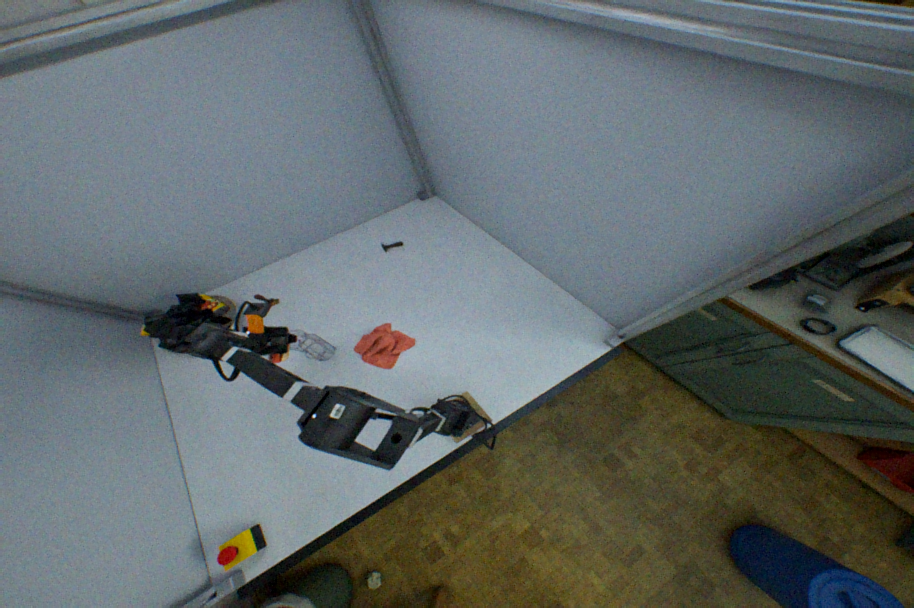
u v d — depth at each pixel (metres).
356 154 1.058
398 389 0.925
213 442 0.895
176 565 0.693
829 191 0.324
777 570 0.955
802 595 0.866
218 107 0.756
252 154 0.885
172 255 1.016
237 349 0.521
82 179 0.735
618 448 1.364
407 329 1.035
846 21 0.220
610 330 0.958
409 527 1.286
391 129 1.048
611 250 0.690
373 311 1.089
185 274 1.102
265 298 1.110
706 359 1.118
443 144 0.959
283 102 0.818
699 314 0.980
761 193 0.375
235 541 0.716
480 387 0.903
